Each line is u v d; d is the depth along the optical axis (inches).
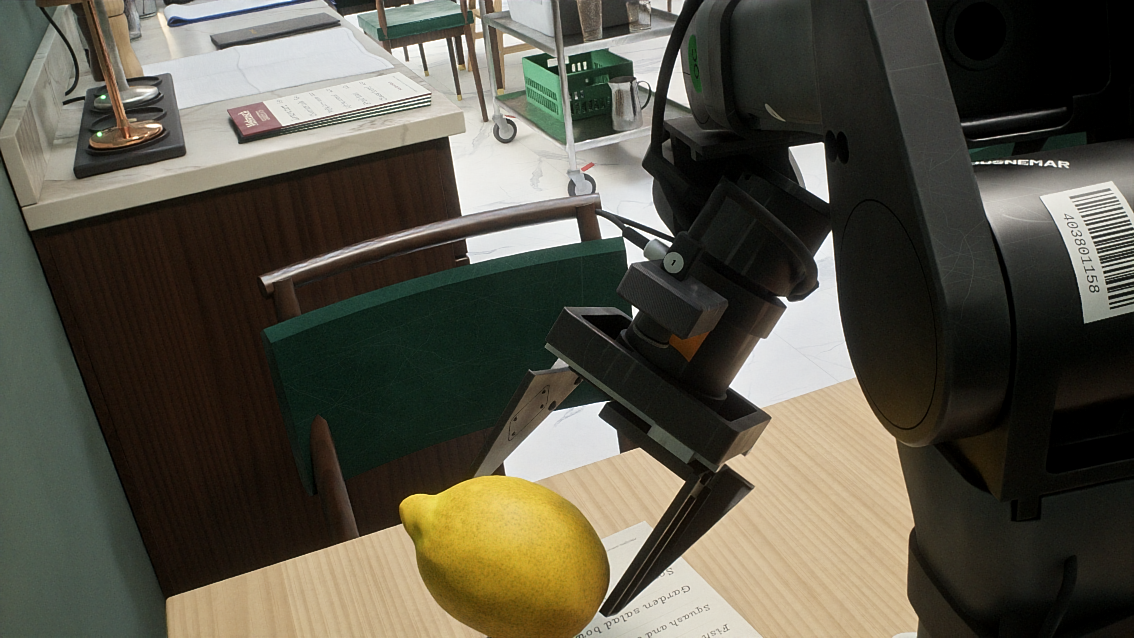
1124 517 9.28
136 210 46.93
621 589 18.55
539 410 20.59
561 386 20.83
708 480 18.53
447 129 50.41
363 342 43.46
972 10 10.55
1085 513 9.19
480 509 17.93
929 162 8.44
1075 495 9.10
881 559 28.80
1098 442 9.30
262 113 52.34
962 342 8.24
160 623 51.74
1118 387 8.70
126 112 55.09
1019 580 9.54
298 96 54.67
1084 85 10.12
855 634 26.44
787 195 17.96
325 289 51.73
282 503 55.52
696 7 17.49
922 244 8.38
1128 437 9.31
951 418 8.61
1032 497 9.04
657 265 17.17
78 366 49.05
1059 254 8.30
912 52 8.64
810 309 104.96
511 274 44.98
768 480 32.61
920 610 11.13
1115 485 9.12
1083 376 8.52
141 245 47.61
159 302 48.94
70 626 34.04
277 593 30.40
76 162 47.77
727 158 20.18
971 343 8.25
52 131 54.77
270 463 54.34
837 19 9.34
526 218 45.61
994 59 10.21
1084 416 9.18
